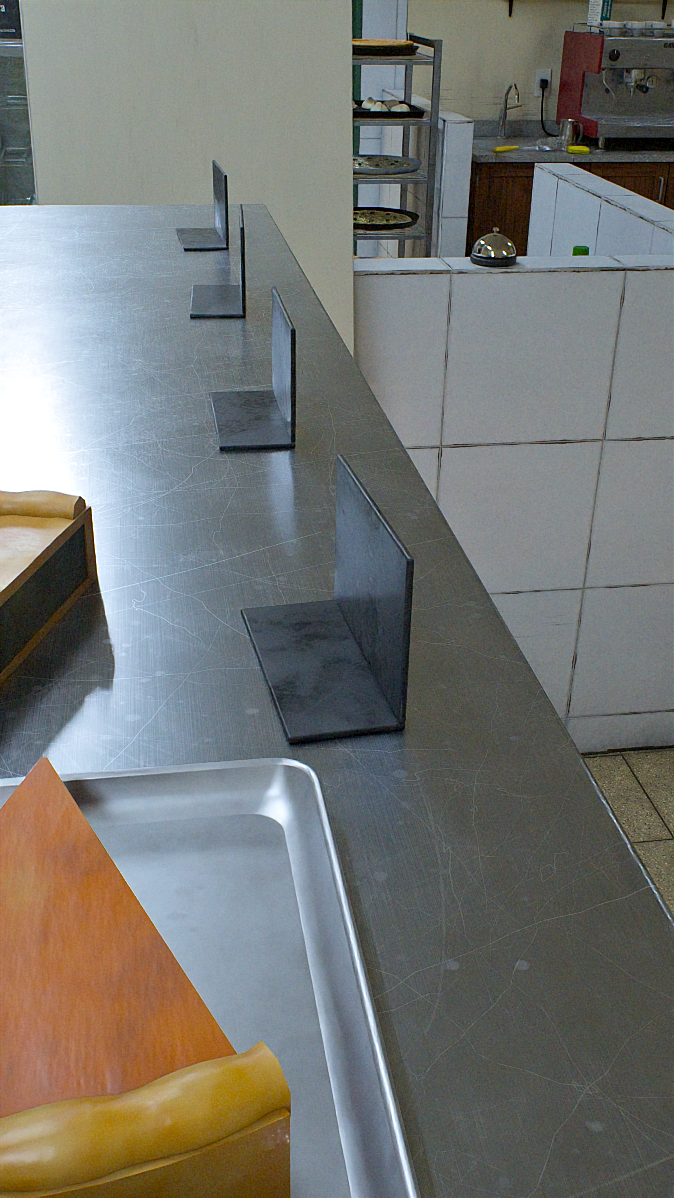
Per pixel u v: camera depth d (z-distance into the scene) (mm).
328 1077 250
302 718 370
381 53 4209
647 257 2241
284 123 1935
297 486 543
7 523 427
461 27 5249
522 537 2404
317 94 1929
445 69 5321
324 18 1895
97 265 932
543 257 2223
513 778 349
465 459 2301
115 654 407
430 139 4281
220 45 1883
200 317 799
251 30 1884
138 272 914
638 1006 273
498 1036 264
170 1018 231
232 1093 204
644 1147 240
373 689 386
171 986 238
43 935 250
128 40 1860
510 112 5454
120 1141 197
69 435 595
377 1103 235
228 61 1893
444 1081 253
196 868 307
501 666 405
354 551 402
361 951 268
